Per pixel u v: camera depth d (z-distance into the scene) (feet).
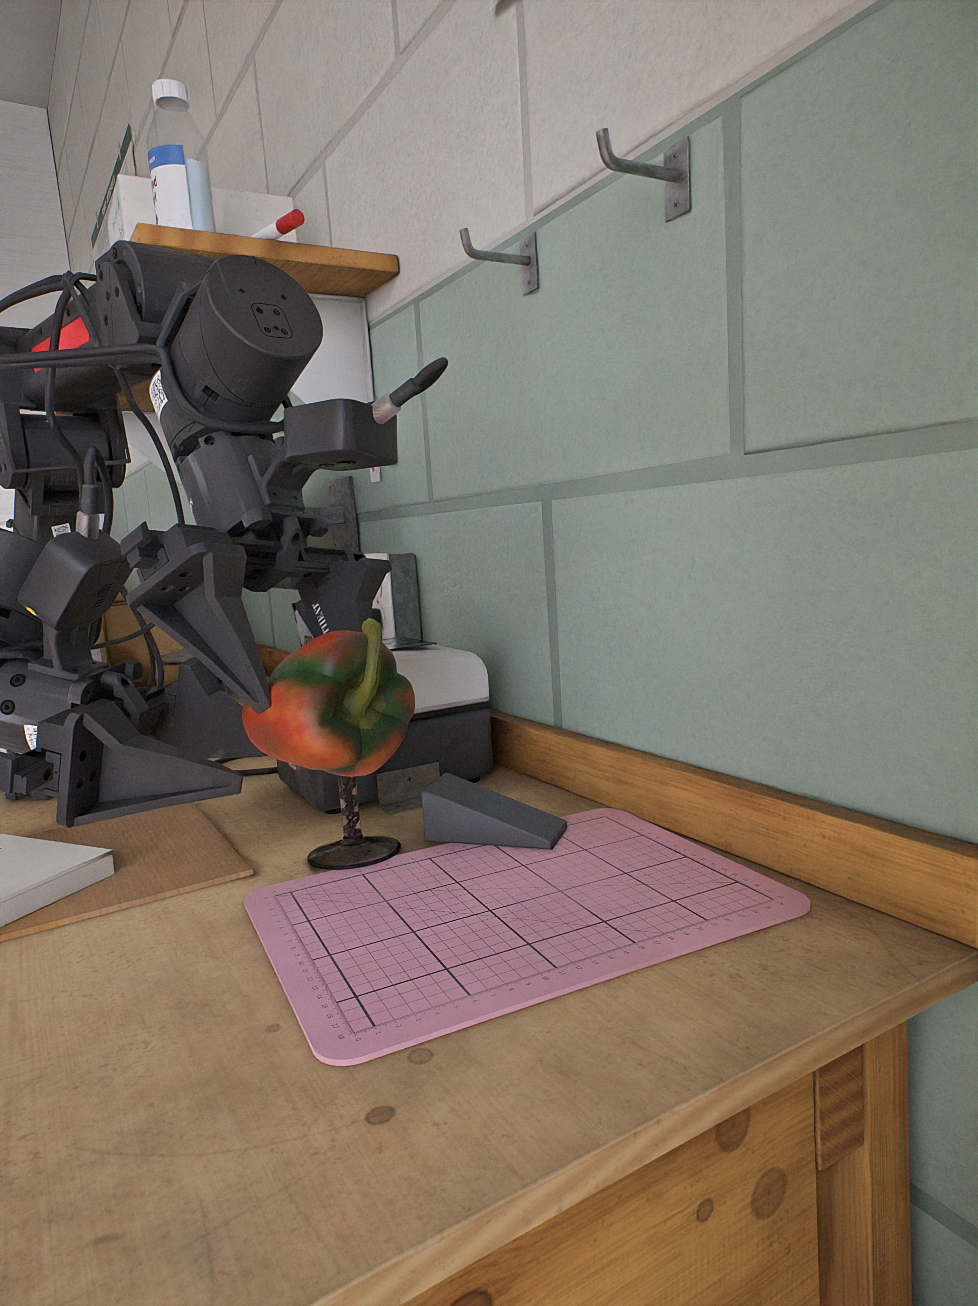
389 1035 1.295
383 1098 1.169
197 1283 0.903
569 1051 1.244
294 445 1.398
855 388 1.585
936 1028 1.622
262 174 4.192
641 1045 1.248
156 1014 1.424
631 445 2.137
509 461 2.625
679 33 1.843
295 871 1.997
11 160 10.046
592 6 2.061
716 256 1.830
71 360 1.483
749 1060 1.199
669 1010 1.331
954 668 1.495
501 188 2.477
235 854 2.094
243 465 1.494
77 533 1.469
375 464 1.479
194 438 1.521
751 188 1.728
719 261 1.825
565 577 2.452
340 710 1.398
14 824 2.516
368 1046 1.271
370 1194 1.003
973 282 1.387
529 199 2.377
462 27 2.543
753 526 1.836
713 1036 1.259
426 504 3.156
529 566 2.606
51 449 2.171
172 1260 0.934
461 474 2.891
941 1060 1.623
